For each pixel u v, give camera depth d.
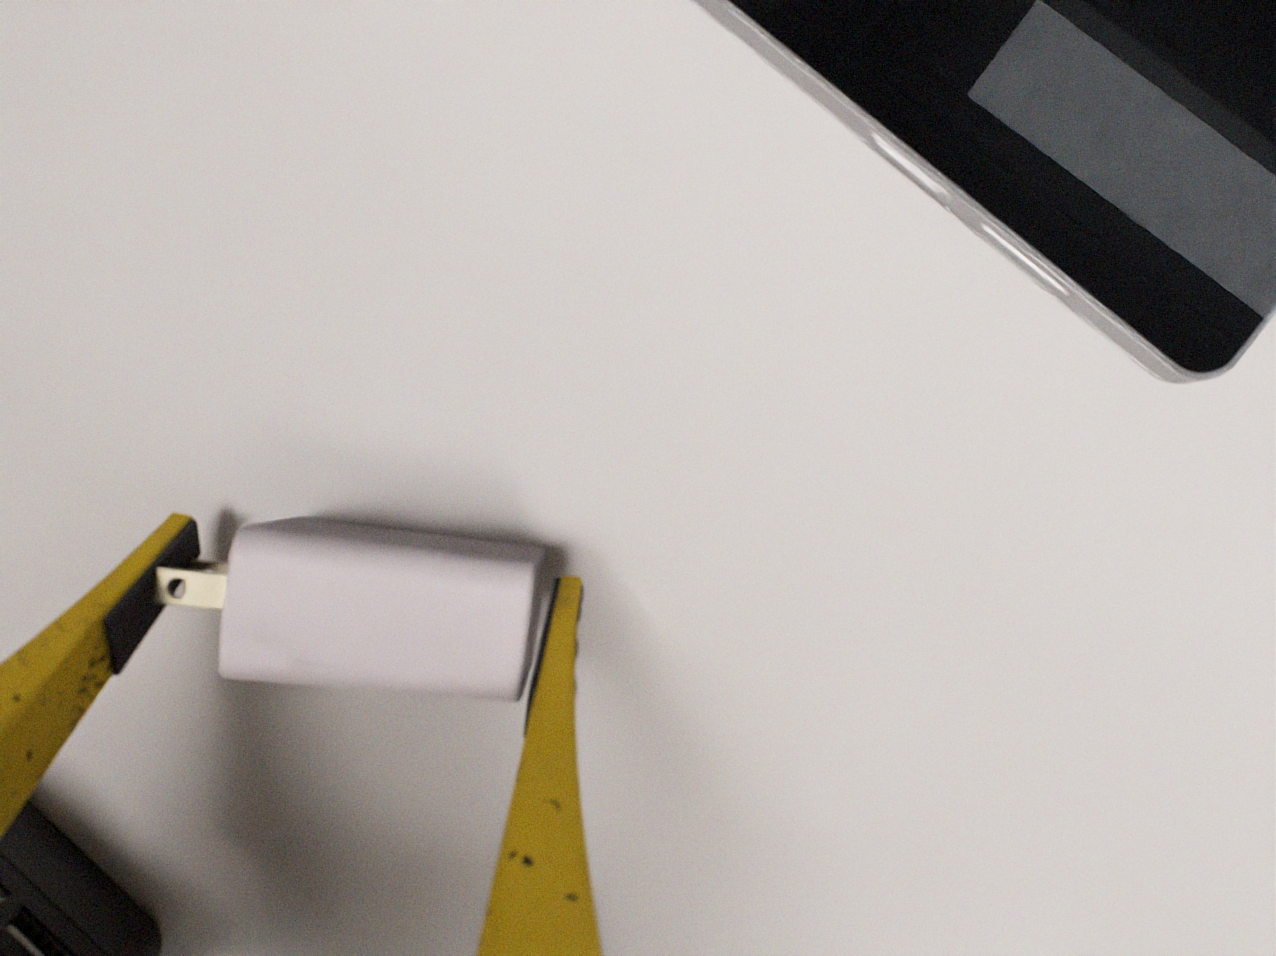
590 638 0.188
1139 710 0.192
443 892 0.188
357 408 0.187
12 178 0.185
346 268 0.187
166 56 0.186
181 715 0.186
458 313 0.187
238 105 0.186
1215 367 0.181
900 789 0.191
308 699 0.187
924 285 0.190
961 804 0.191
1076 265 0.181
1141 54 0.181
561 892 0.118
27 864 0.170
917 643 0.191
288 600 0.150
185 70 0.186
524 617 0.152
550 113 0.188
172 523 0.170
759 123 0.189
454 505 0.188
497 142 0.188
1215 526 0.192
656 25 0.188
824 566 0.190
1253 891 0.193
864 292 0.190
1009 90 0.181
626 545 0.189
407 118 0.187
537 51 0.188
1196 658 0.192
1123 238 0.181
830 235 0.190
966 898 0.191
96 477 0.185
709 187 0.189
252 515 0.186
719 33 0.189
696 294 0.189
